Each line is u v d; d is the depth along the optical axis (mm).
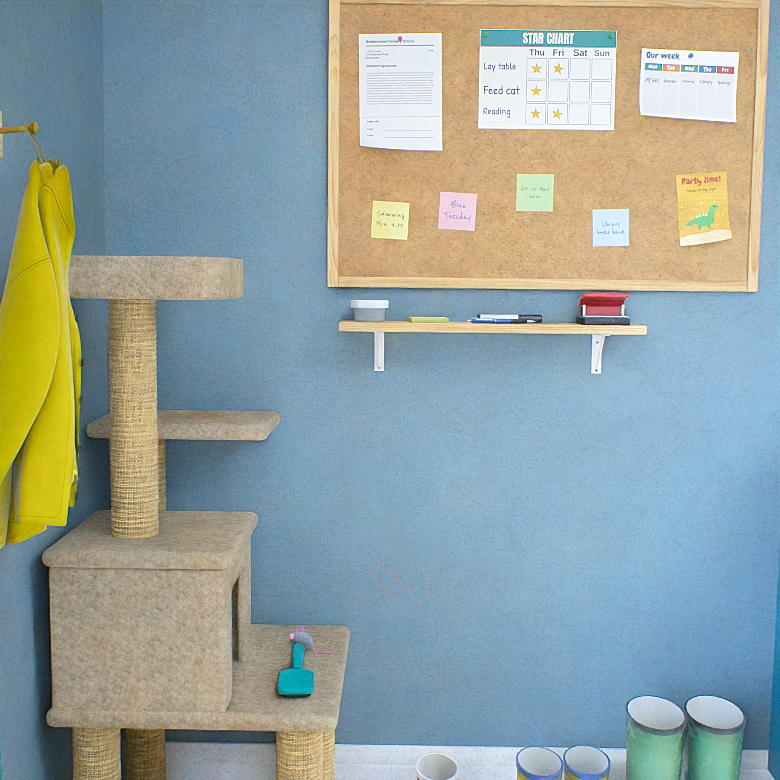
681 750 2051
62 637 1825
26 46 1777
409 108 2226
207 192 2260
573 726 2371
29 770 1834
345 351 2291
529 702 2366
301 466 2318
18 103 1745
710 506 2317
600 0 2194
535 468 2313
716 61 2209
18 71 1742
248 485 2323
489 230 2250
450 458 2312
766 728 2367
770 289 2268
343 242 2256
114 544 1847
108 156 2255
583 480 2314
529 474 2314
